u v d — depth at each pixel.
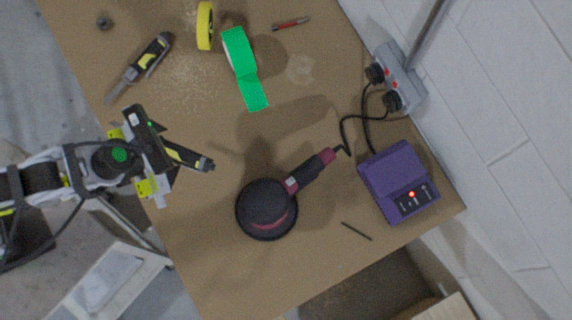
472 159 1.303
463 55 1.100
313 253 1.456
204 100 1.528
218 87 1.535
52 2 1.577
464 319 1.837
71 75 2.463
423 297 2.300
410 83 1.337
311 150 1.505
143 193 1.177
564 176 0.991
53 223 1.447
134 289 2.084
